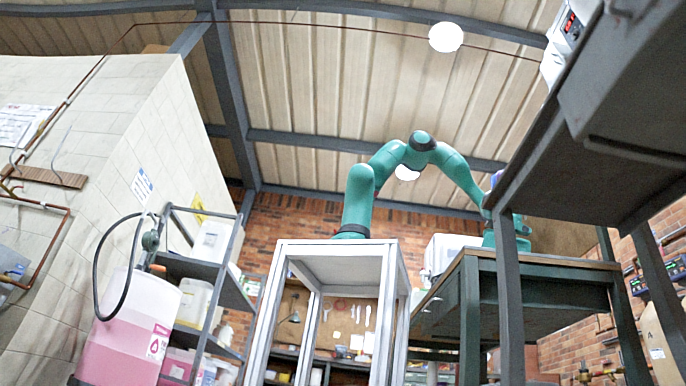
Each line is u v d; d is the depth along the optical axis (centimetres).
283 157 515.1
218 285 243.3
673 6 29.6
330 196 571.9
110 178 201.4
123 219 202.2
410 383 347.6
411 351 179.8
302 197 561.3
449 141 436.8
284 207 550.0
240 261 496.7
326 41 344.2
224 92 388.7
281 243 113.7
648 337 208.9
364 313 457.6
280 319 449.6
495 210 82.5
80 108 224.5
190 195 324.9
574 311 87.5
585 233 108.1
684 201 231.0
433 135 437.3
